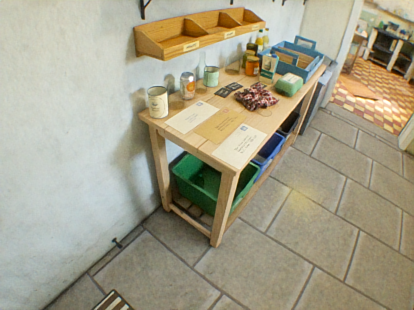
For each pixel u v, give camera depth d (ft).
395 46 12.178
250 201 4.941
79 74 1.980
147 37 2.130
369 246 4.009
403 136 6.478
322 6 5.916
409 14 10.797
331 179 5.439
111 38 2.058
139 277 3.638
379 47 12.779
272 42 5.470
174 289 3.525
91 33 1.849
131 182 3.569
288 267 3.825
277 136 4.893
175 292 3.486
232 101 3.168
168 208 4.572
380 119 7.849
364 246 4.022
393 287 3.250
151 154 3.663
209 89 3.397
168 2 2.358
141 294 3.415
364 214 4.623
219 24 3.260
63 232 2.740
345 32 5.896
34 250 2.388
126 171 3.336
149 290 3.480
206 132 2.631
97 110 2.386
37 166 2.027
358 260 3.804
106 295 3.317
